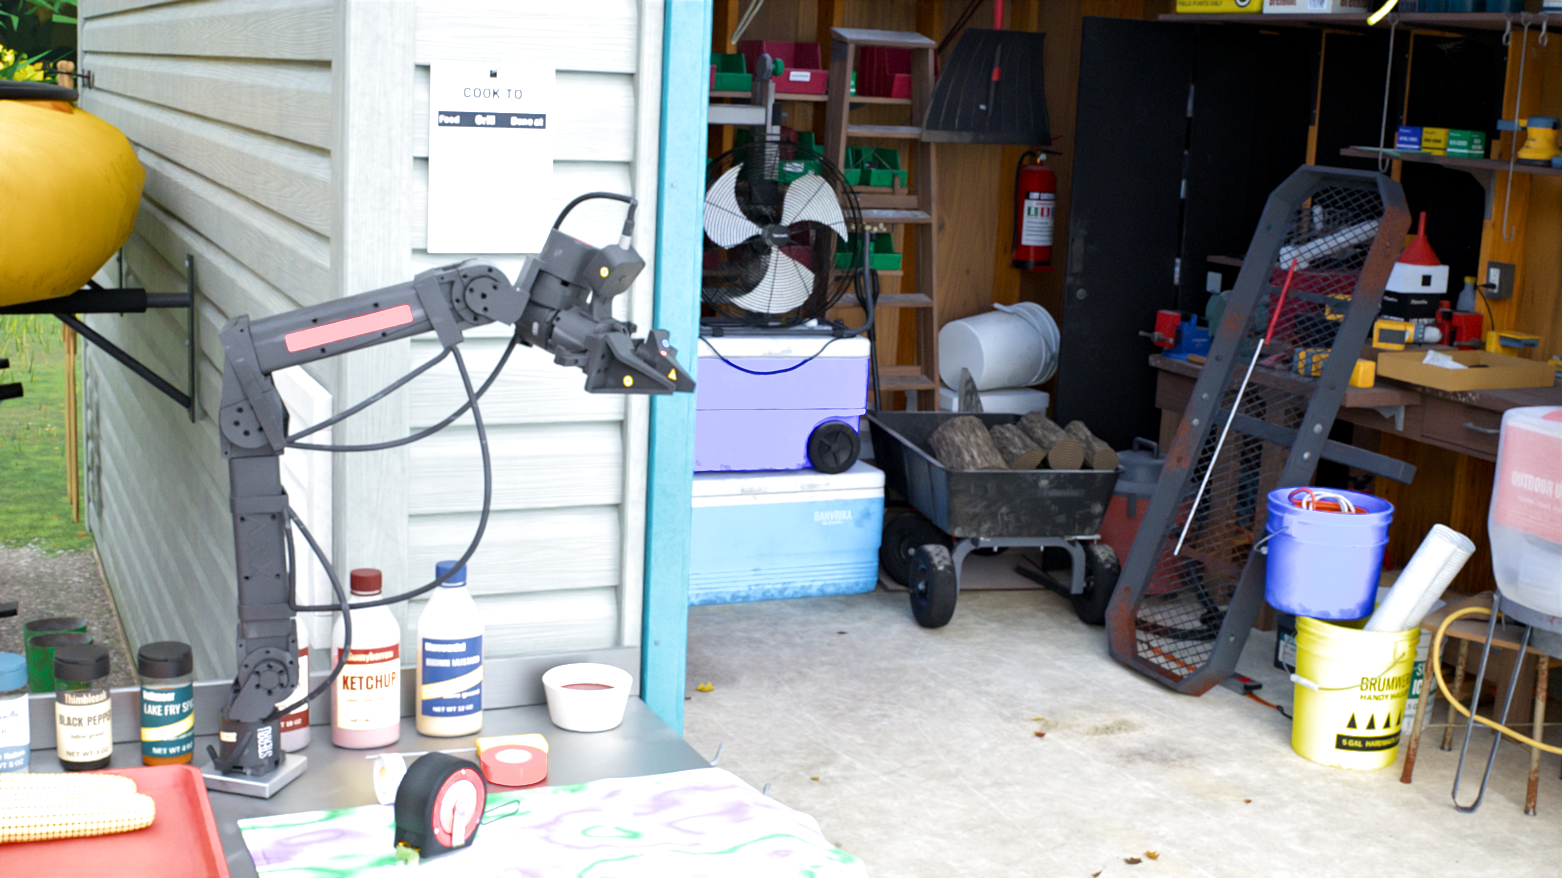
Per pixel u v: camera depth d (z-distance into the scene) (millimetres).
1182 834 4131
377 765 1847
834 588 5918
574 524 2205
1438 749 4739
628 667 2184
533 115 2080
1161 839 4099
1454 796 4308
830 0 6627
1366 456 4831
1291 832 4163
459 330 1818
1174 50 6126
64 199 2640
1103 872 3913
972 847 4017
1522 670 4763
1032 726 4798
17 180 2489
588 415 2179
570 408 2168
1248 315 5410
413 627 2144
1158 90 6130
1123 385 6297
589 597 2235
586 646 2234
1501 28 5091
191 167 3278
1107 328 6227
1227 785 4438
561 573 2203
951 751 4594
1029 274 7302
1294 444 4951
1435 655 4348
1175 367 6115
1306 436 4943
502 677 2122
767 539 5783
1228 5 5671
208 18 3031
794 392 5739
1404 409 5132
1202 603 5789
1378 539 4552
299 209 2306
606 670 2135
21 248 2501
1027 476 5490
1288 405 5142
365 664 1960
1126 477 5941
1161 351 6334
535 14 2063
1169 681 5078
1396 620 4470
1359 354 4968
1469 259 5608
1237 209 6347
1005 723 4813
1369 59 5971
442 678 2011
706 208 5709
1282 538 4601
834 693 4983
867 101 6415
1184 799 4339
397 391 2070
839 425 5803
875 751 4572
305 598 2211
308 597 2167
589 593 2235
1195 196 6266
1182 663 5369
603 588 2242
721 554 5731
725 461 5727
